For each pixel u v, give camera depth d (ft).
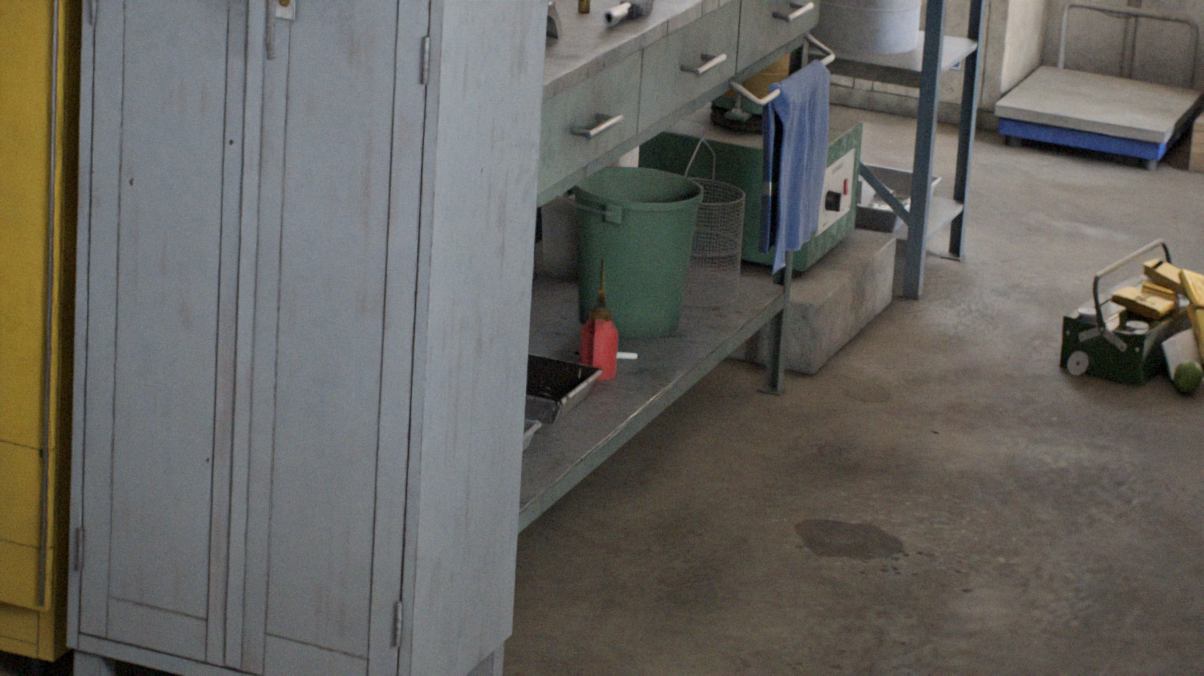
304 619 16.947
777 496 21.599
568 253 23.173
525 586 19.749
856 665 19.018
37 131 16.984
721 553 20.535
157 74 16.654
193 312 16.841
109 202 16.887
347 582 16.814
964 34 31.722
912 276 26.139
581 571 20.054
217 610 17.116
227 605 17.075
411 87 16.146
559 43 18.865
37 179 17.039
